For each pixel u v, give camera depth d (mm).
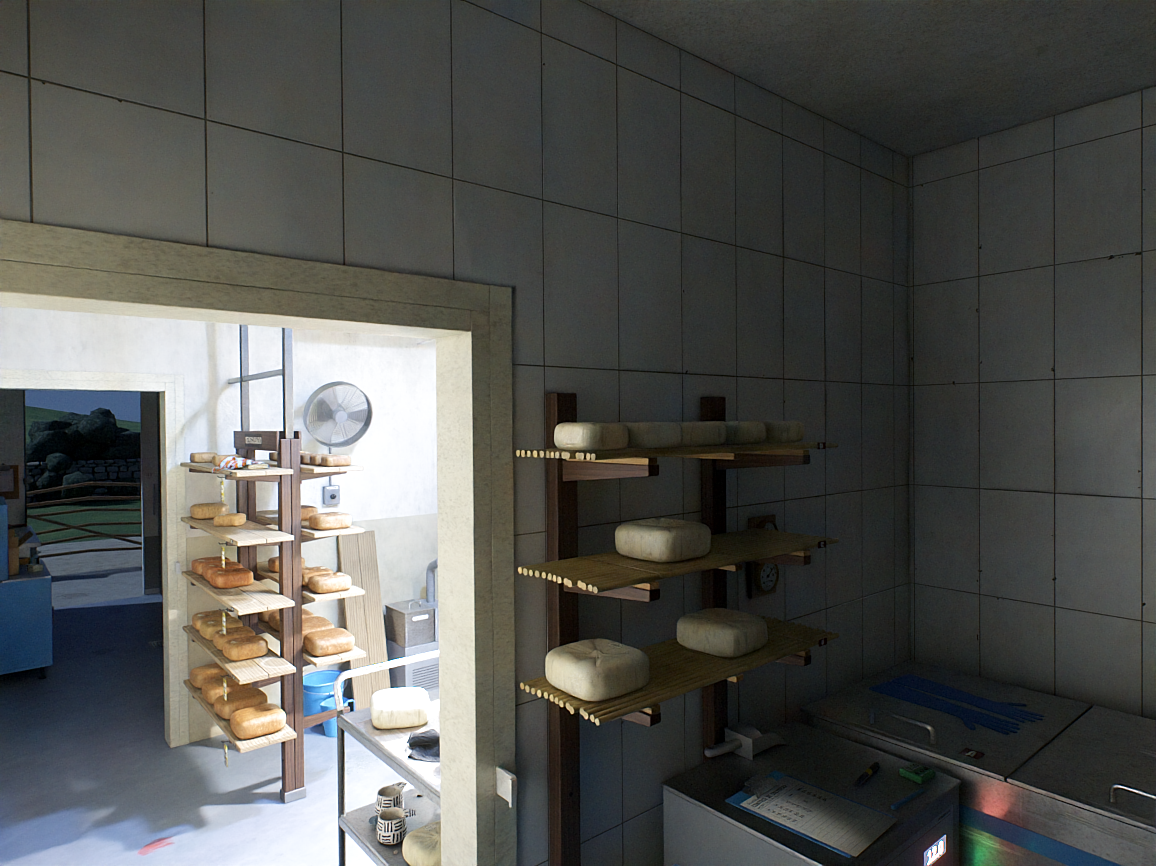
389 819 2355
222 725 3495
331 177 1402
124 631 6535
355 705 4583
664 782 1905
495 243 1644
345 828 2408
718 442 1752
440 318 1548
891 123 2569
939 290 2816
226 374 4348
